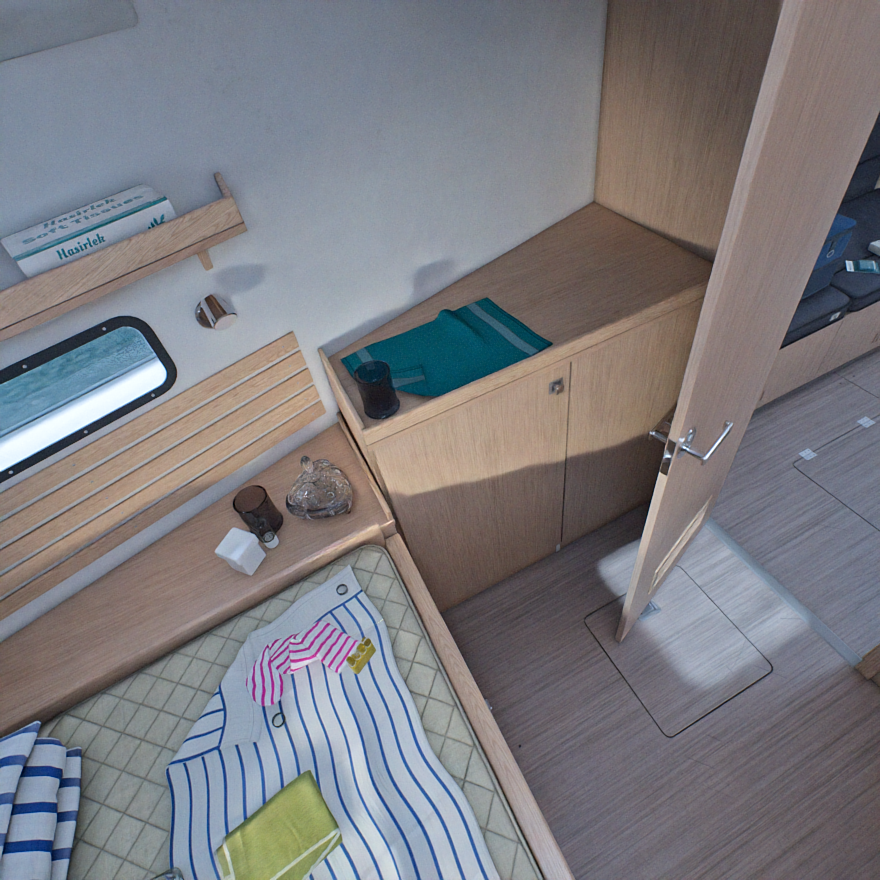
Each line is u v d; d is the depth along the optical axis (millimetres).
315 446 1409
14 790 766
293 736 910
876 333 2235
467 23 1130
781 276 959
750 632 1611
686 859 1279
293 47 937
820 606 1636
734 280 745
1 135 753
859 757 1368
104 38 772
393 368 1256
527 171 1466
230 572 1175
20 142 769
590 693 1556
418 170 1233
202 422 1185
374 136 1120
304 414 1368
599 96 1503
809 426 2114
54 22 685
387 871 766
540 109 1384
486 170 1368
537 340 1253
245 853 799
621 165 1544
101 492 1110
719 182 1272
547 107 1396
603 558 1846
